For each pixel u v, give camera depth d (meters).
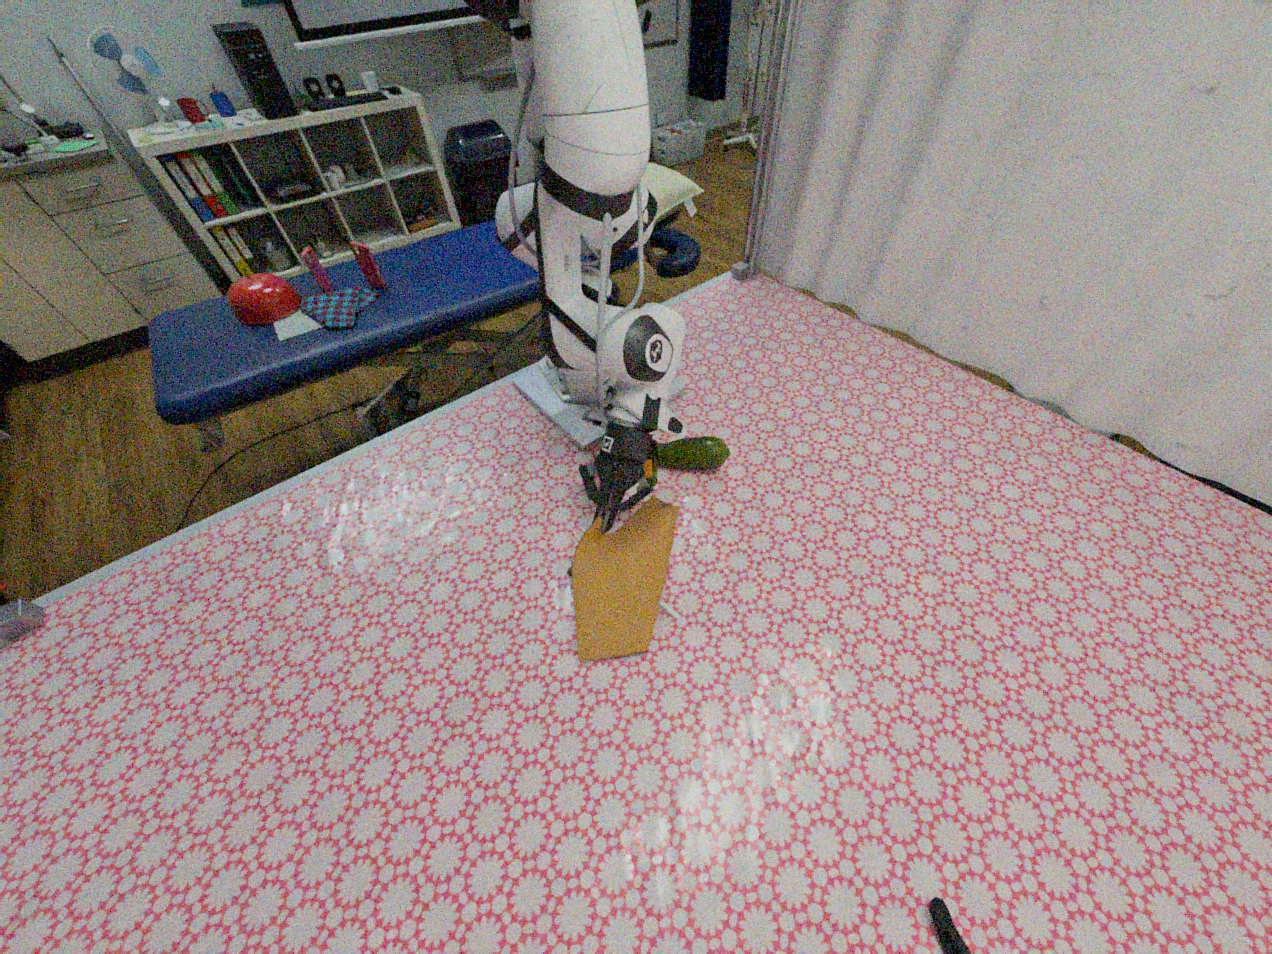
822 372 1.062
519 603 0.719
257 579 0.752
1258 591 0.711
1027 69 0.770
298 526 0.817
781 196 1.205
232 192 2.929
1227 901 0.492
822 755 0.583
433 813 0.552
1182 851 0.519
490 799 0.560
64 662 0.673
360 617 0.708
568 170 0.483
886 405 0.989
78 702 0.638
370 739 0.603
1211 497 0.823
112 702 0.637
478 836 0.538
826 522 0.804
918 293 1.082
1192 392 0.819
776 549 0.771
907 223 1.000
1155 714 0.606
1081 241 0.827
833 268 1.186
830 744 0.591
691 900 0.500
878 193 1.036
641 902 0.500
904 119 0.930
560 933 0.485
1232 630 0.674
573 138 0.458
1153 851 0.519
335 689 0.643
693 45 4.210
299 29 2.407
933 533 0.786
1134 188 0.749
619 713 0.618
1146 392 0.852
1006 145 0.835
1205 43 0.631
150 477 2.101
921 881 0.506
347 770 0.581
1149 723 0.600
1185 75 0.656
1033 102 0.781
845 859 0.519
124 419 2.351
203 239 2.689
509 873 0.516
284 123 2.627
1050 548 0.764
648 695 0.631
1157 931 0.479
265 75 2.489
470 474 0.886
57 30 2.246
